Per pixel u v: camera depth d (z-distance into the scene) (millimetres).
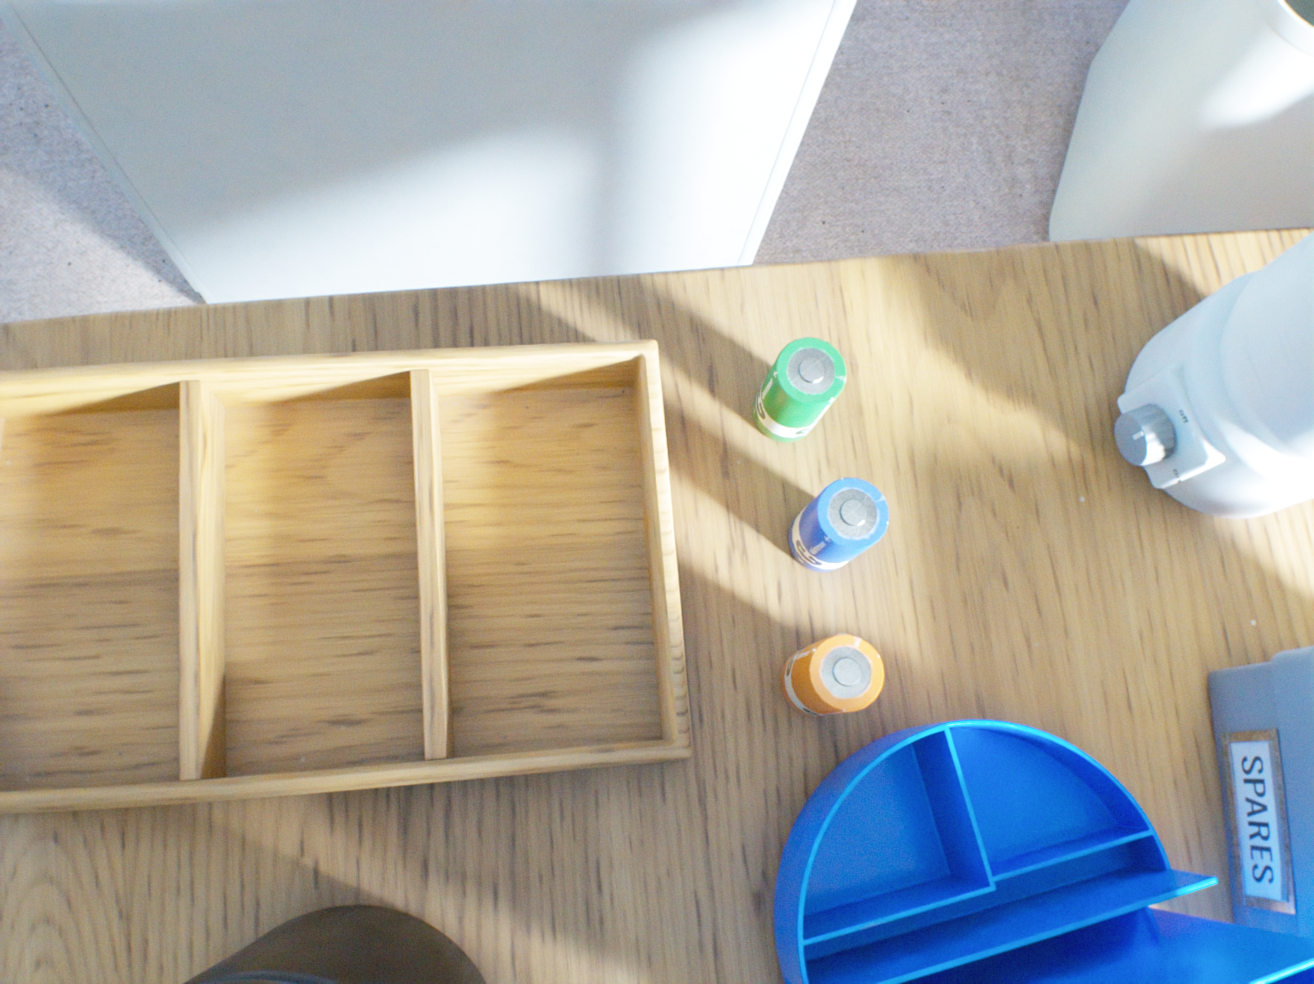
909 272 468
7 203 1213
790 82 757
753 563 435
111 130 811
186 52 721
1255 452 400
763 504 440
